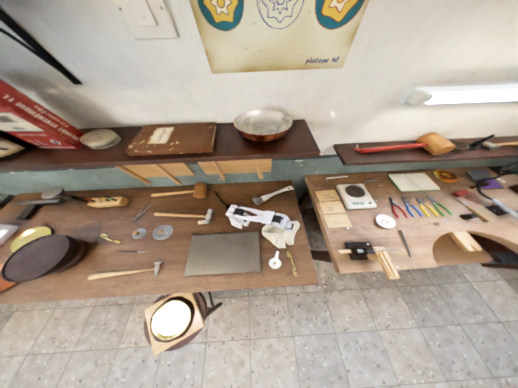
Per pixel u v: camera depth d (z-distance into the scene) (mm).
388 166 811
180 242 683
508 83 382
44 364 990
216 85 372
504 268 1170
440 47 323
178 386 926
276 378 939
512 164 801
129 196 843
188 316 750
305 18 271
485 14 279
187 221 745
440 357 982
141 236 701
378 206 719
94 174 725
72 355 1012
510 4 269
